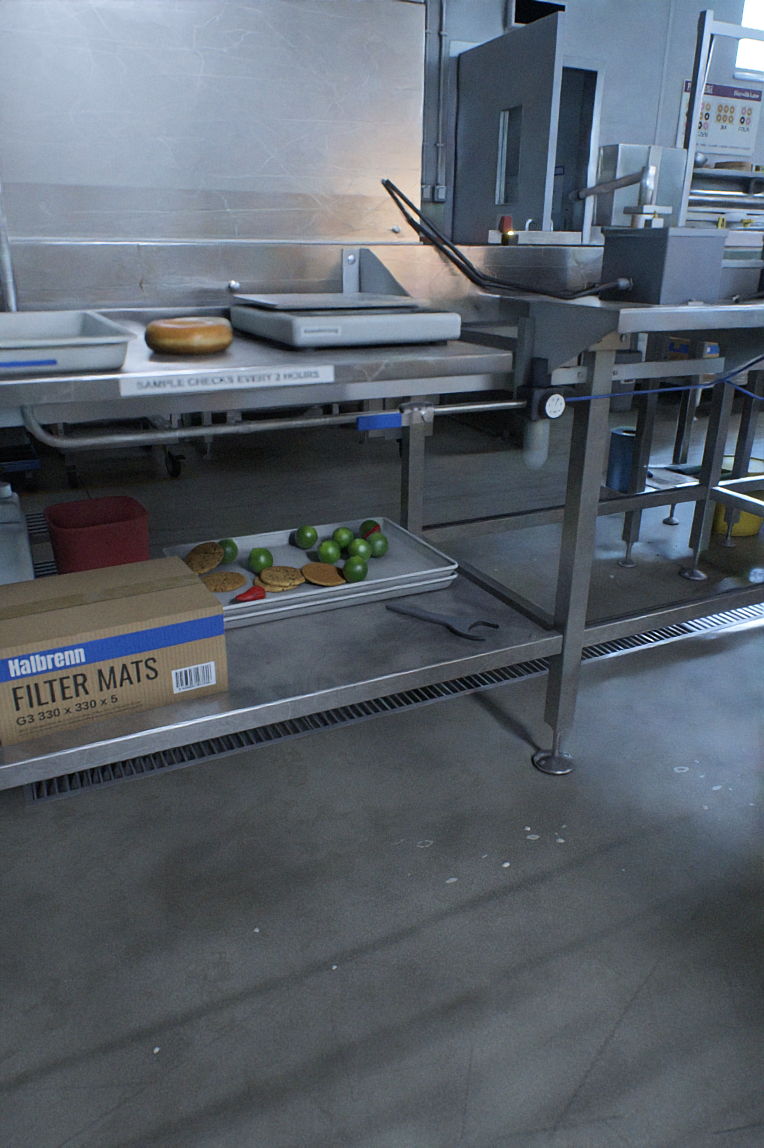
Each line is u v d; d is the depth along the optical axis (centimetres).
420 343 93.6
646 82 514.5
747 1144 100.8
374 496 360.6
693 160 230.7
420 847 150.7
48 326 93.5
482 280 124.2
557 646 161.7
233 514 334.7
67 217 98.7
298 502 351.1
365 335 85.7
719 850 150.6
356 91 108.7
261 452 434.5
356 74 107.9
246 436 470.1
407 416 117.9
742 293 128.5
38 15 90.7
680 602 175.4
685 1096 106.6
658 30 505.8
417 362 82.3
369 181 113.6
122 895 138.7
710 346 528.0
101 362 70.4
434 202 479.3
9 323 91.8
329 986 122.1
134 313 98.8
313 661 149.6
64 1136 100.9
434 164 471.5
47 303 100.1
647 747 181.6
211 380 73.5
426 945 129.5
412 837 153.2
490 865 146.5
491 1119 103.6
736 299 114.5
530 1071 109.7
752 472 303.0
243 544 195.6
